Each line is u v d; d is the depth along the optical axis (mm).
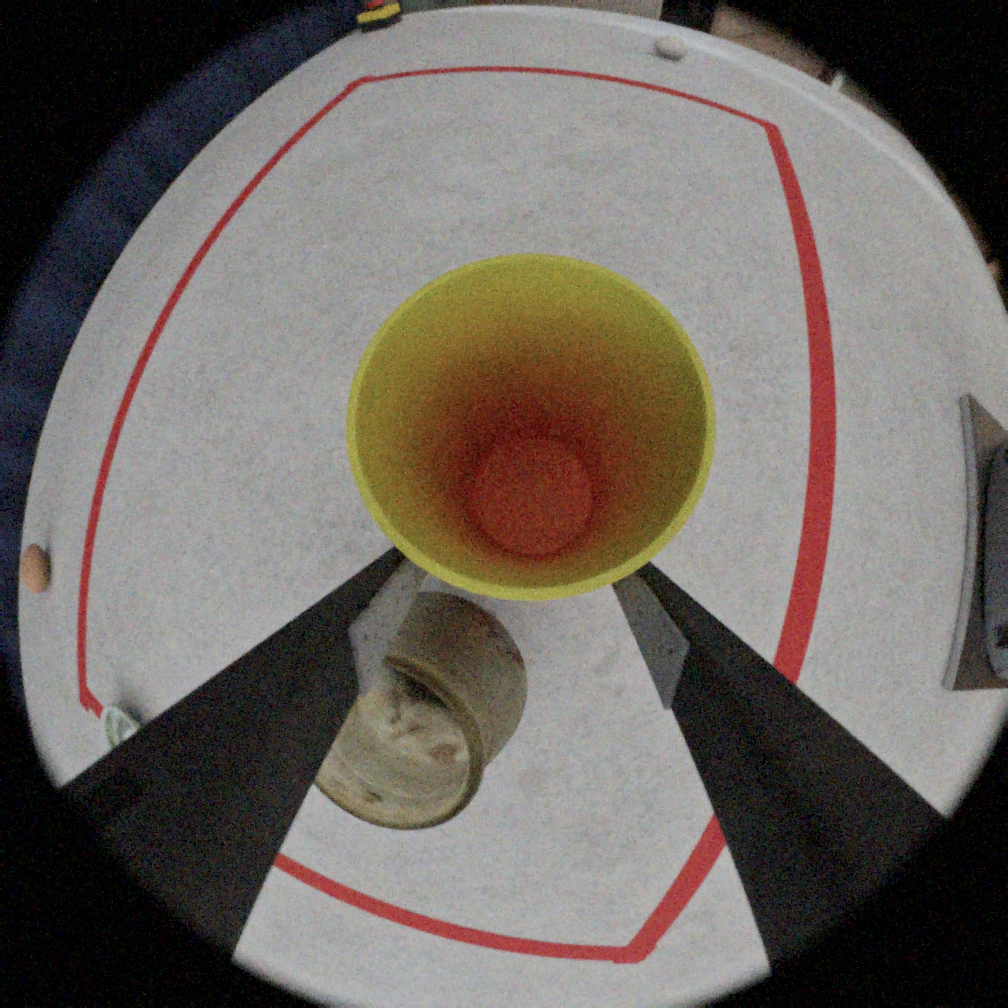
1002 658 125
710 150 242
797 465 196
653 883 160
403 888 168
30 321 185
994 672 138
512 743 183
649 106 258
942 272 215
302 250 242
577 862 167
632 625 77
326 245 240
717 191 232
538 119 256
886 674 170
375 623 61
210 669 197
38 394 234
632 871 163
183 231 271
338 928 159
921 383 198
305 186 258
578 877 165
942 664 163
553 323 108
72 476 232
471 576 76
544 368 135
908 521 184
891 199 234
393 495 90
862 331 207
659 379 96
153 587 208
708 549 193
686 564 192
